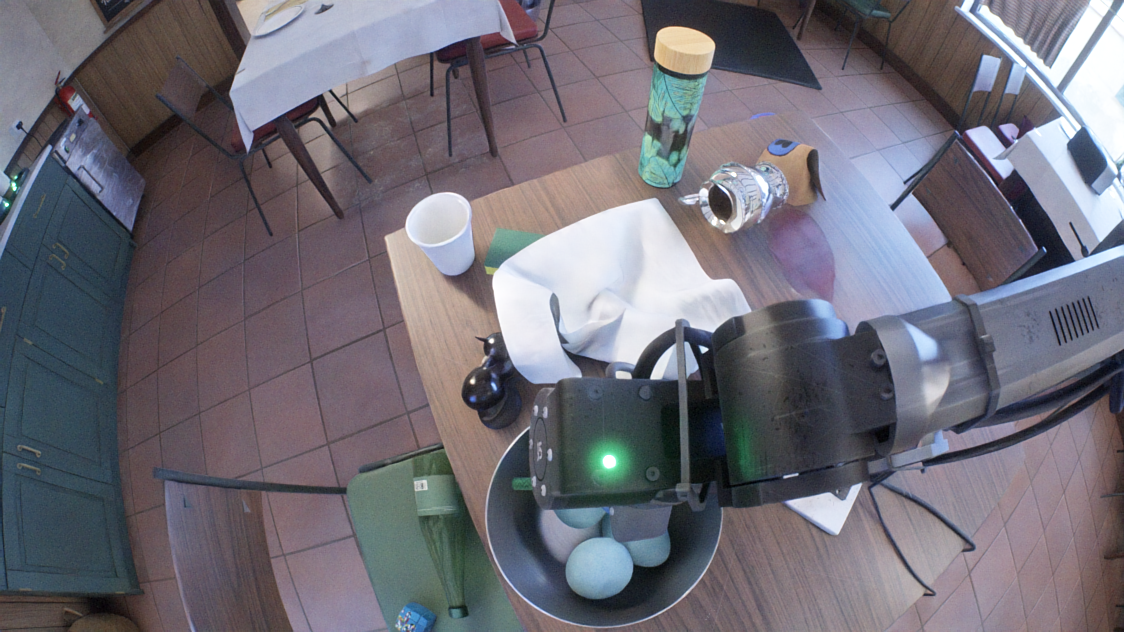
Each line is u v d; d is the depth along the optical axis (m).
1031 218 1.570
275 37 0.940
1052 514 0.902
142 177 1.641
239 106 0.865
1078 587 0.668
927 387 0.112
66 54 0.880
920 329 0.125
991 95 1.528
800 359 0.133
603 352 0.486
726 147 0.653
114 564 0.717
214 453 1.115
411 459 0.727
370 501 0.682
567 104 1.791
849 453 0.117
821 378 0.128
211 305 1.371
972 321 0.115
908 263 0.562
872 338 0.128
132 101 1.592
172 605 0.820
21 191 0.594
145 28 1.274
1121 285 0.074
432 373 0.491
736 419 0.145
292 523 1.042
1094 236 0.664
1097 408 1.075
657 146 0.535
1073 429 1.055
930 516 0.394
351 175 1.634
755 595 0.377
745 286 0.541
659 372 0.440
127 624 0.647
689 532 0.374
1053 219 0.843
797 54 2.072
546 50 2.007
